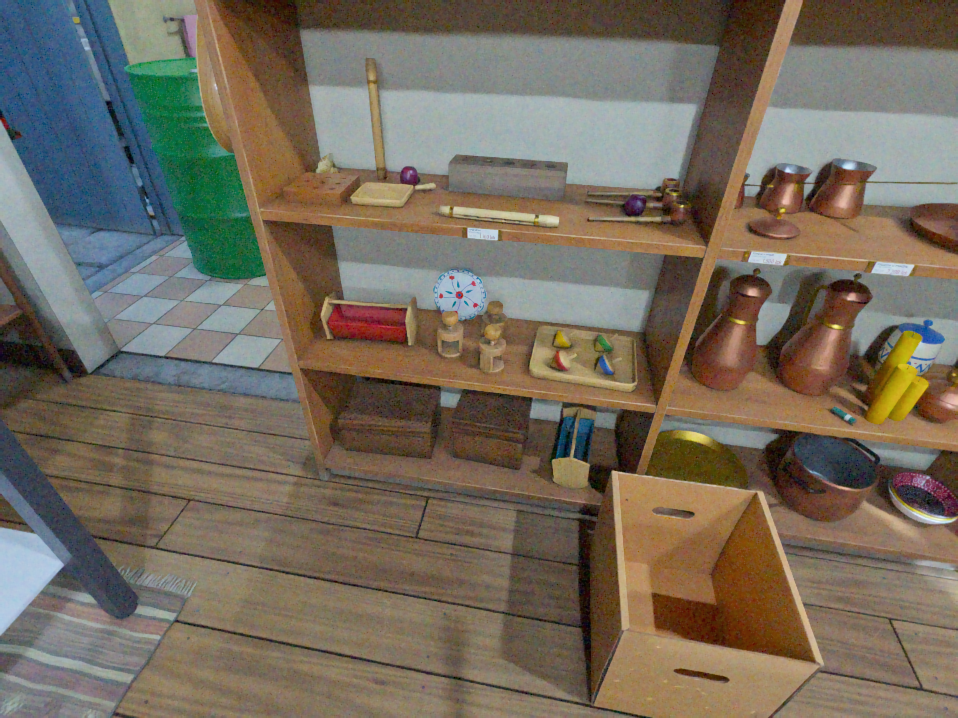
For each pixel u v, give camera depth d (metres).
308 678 1.072
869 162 1.021
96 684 1.053
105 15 2.261
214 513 1.398
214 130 0.998
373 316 1.310
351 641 1.133
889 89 0.945
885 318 1.209
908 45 0.903
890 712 1.038
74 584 1.225
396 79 1.084
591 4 0.948
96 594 1.093
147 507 1.411
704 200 0.932
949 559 1.234
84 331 1.839
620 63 0.995
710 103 0.970
